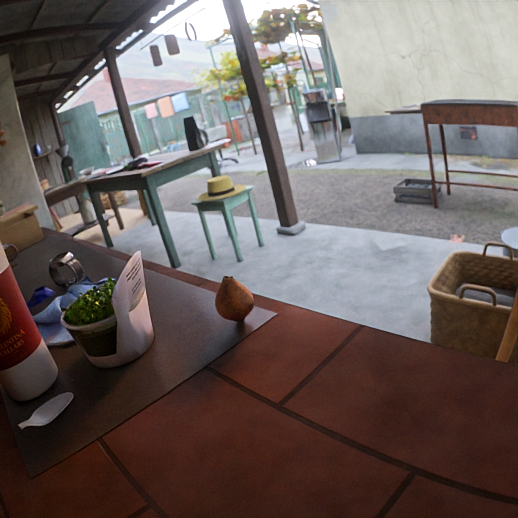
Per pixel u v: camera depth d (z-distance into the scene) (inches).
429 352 10.79
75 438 10.89
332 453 8.55
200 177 251.19
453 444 7.37
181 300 18.70
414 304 64.69
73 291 20.81
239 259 102.66
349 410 9.76
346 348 12.32
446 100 93.09
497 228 81.09
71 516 7.73
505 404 7.66
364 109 185.11
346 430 9.13
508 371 8.64
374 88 173.97
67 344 17.19
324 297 75.88
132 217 192.15
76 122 251.46
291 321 14.72
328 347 12.64
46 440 10.90
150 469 9.31
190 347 14.72
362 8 151.64
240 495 8.00
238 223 135.02
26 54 119.54
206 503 7.93
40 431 11.38
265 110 98.43
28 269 32.65
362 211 115.96
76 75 176.01
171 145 408.38
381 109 177.45
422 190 106.80
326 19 170.49
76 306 15.36
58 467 9.66
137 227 169.10
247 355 13.43
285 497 7.65
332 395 10.51
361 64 171.74
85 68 166.82
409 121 168.71
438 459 7.17
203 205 102.30
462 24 117.81
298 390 11.12
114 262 27.03
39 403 13.02
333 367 11.64
